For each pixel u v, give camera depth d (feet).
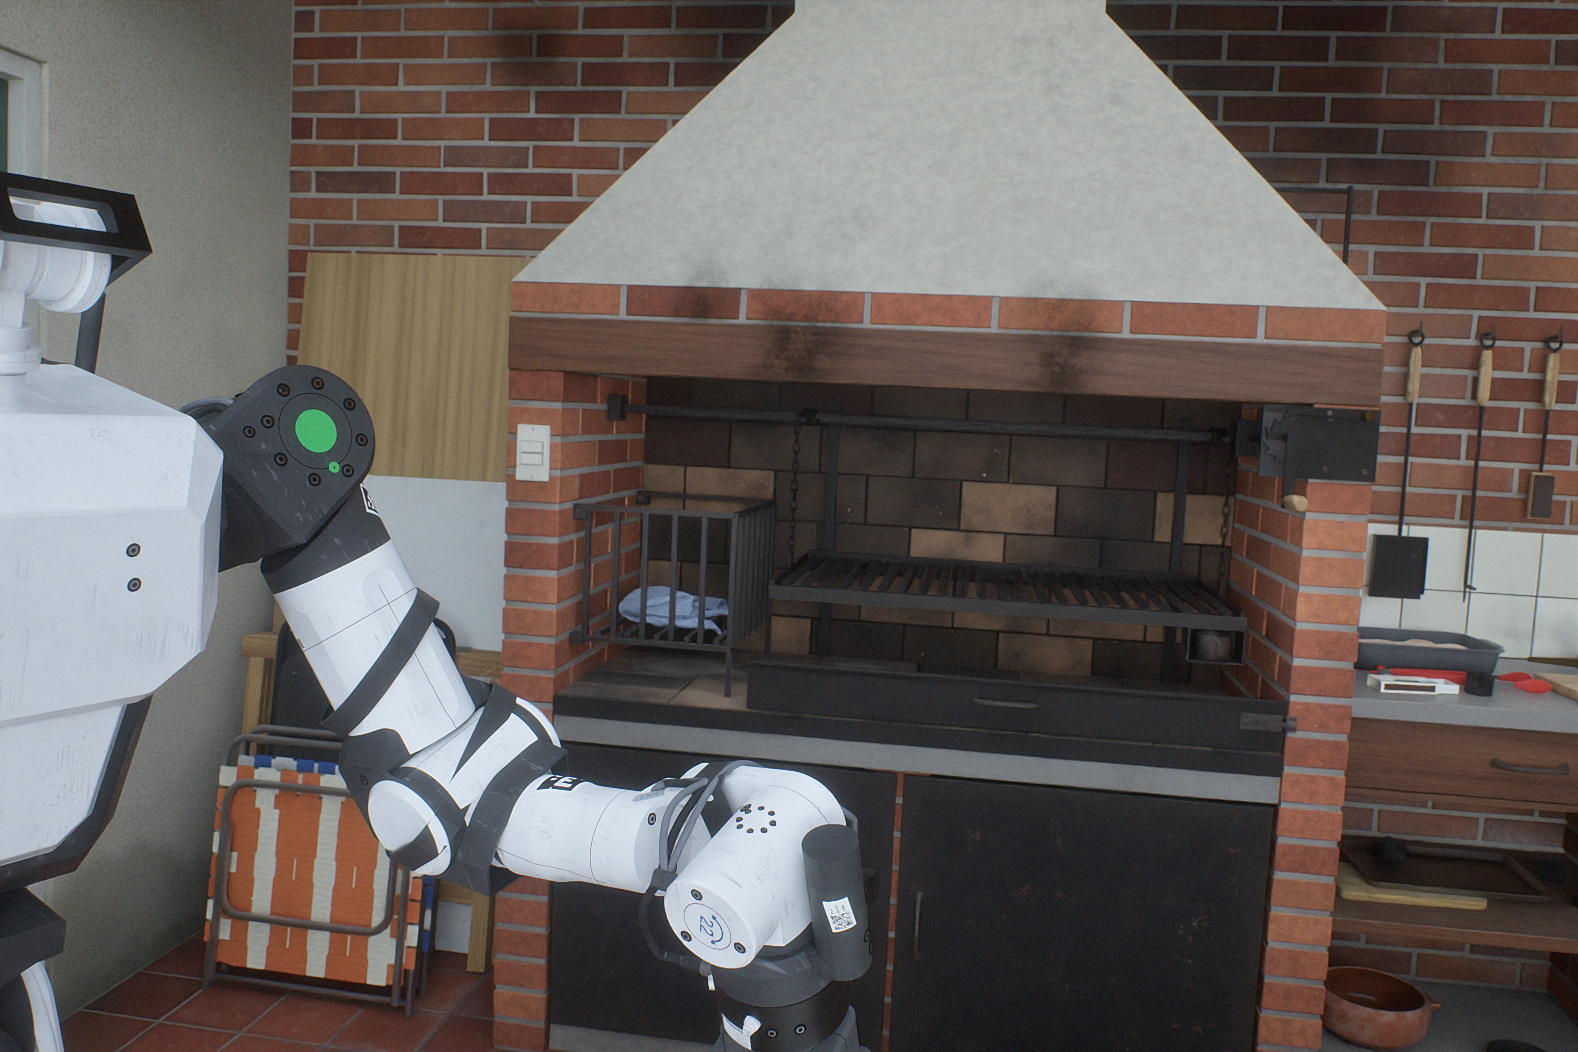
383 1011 9.021
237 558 2.748
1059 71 7.969
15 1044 2.427
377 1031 8.729
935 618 9.900
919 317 7.729
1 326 2.079
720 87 8.281
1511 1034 8.950
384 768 2.756
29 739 2.149
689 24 10.175
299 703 9.651
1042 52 8.020
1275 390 7.390
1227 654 7.696
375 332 10.647
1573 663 9.052
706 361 7.930
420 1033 8.735
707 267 7.959
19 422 2.053
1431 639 9.353
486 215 10.578
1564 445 9.352
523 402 8.197
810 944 2.474
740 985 2.461
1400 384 9.509
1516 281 9.337
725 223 8.020
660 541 10.210
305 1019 8.839
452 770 2.781
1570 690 8.055
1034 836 7.886
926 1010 8.087
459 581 10.233
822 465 9.947
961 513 9.801
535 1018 8.508
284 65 10.674
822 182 7.999
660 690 8.534
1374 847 9.130
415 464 10.510
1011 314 7.637
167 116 9.192
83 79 8.303
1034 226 7.722
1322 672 7.502
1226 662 7.678
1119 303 7.529
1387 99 9.366
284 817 9.188
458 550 10.253
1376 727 7.898
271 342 10.759
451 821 2.711
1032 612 7.858
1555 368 9.165
